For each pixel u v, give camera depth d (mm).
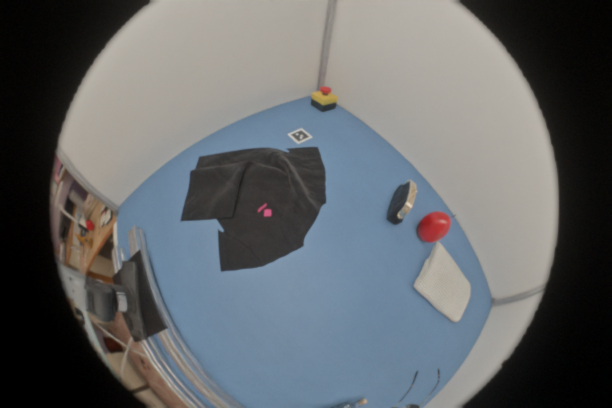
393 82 309
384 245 310
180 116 308
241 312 237
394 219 303
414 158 406
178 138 354
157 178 349
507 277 154
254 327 226
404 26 147
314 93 469
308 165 384
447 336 195
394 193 342
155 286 218
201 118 364
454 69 140
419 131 341
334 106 504
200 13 94
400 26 155
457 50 93
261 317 237
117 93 99
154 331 143
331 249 302
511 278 133
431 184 393
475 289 246
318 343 220
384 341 217
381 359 196
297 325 235
